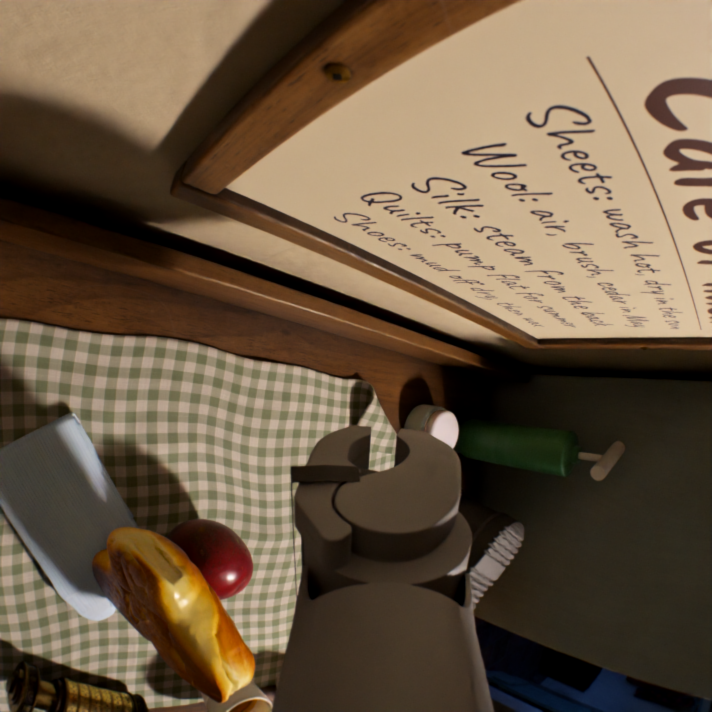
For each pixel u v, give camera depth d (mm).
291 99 117
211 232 291
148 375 337
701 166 110
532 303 310
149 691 315
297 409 440
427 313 441
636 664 411
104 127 160
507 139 129
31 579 258
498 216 187
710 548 392
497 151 138
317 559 132
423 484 162
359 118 133
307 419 450
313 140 150
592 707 2666
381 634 96
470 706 79
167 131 164
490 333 486
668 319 276
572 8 71
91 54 111
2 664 225
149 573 212
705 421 437
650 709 2464
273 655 415
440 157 149
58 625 268
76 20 94
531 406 640
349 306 467
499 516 512
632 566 463
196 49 113
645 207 147
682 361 439
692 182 120
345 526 132
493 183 160
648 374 568
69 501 277
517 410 658
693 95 83
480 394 676
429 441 213
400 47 90
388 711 73
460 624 108
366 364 507
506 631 2683
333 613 108
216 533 304
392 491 156
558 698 2235
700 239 156
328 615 108
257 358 410
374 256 267
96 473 294
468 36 89
